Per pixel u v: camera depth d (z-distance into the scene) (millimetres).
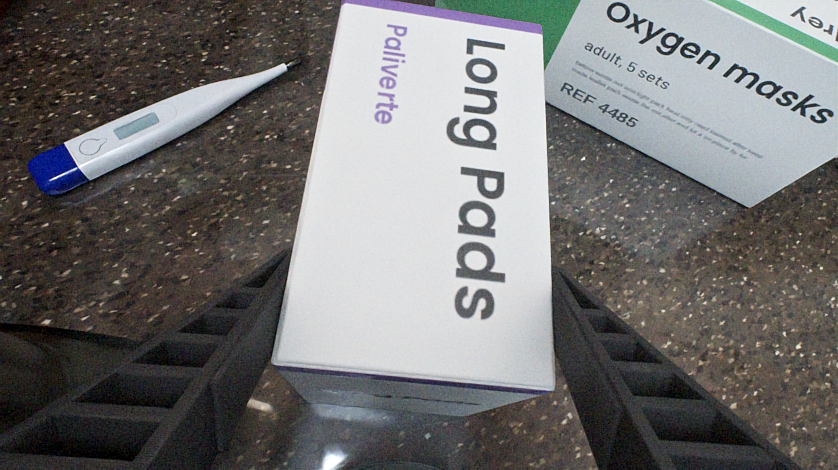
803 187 262
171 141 225
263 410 185
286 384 190
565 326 105
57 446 68
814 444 207
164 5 257
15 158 212
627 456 73
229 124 233
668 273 231
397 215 119
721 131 224
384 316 109
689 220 244
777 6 186
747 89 202
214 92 226
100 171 209
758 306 230
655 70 216
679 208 247
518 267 118
